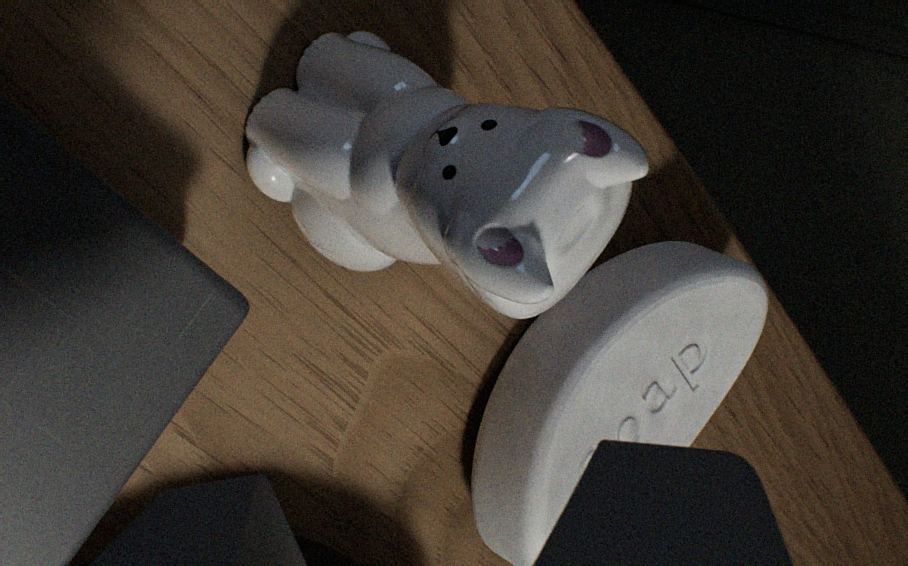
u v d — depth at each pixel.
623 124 0.324
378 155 0.235
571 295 0.321
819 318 0.890
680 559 0.121
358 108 0.248
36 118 0.230
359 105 0.248
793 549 0.443
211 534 0.139
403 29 0.275
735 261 0.322
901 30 0.982
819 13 1.039
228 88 0.253
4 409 0.212
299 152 0.245
